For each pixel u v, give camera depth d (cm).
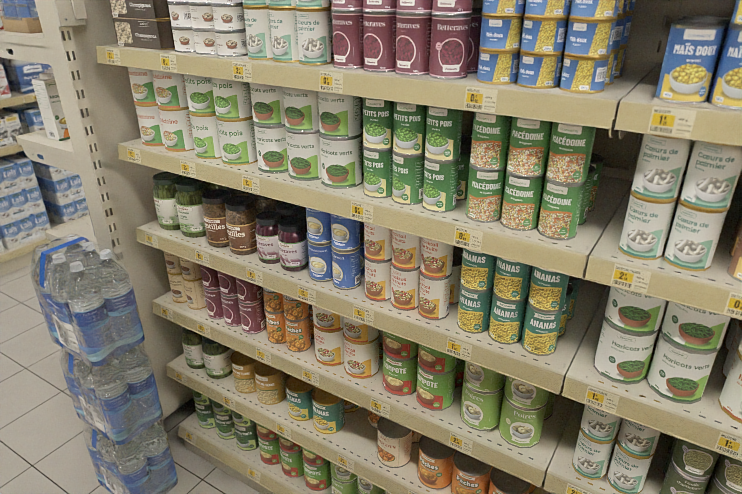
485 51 96.6
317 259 140.0
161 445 190.3
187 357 193.6
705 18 89.5
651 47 119.1
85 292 152.0
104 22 157.9
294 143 128.8
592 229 107.3
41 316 300.3
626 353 104.5
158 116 155.4
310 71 113.7
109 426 173.6
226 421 200.3
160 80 145.2
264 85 127.4
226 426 201.4
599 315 128.6
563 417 136.6
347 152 123.9
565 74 91.7
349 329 143.6
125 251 182.2
